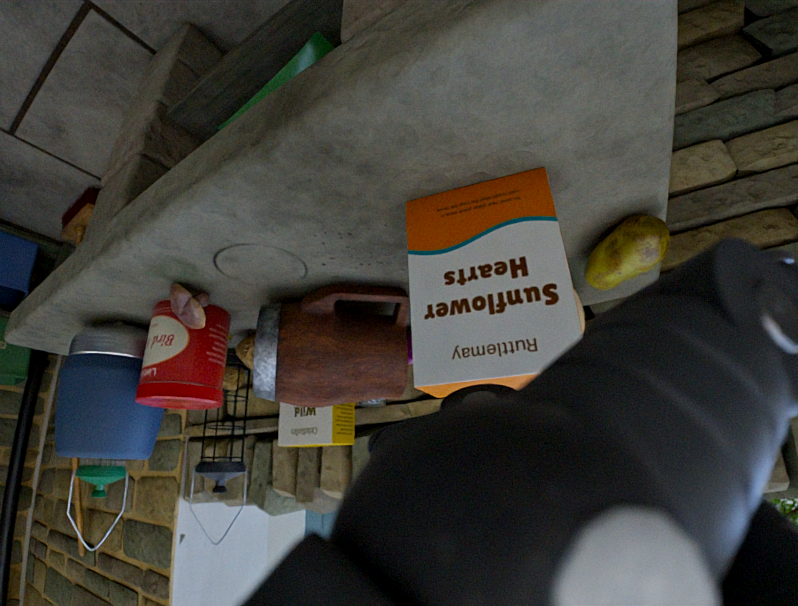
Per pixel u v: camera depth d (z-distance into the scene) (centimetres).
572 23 17.1
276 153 24.8
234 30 84.4
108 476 56.6
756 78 52.7
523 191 26.8
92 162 119.3
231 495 85.1
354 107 21.7
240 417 94.9
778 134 49.0
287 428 63.3
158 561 92.7
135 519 105.3
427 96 21.2
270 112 25.2
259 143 24.7
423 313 26.5
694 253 51.7
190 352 43.9
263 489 81.8
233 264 38.5
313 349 40.0
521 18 17.0
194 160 30.0
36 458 163.1
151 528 98.6
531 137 24.3
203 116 71.6
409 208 29.9
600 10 16.4
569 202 31.0
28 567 142.6
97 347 46.6
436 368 24.9
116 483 114.7
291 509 85.4
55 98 94.0
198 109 69.9
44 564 134.6
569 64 19.3
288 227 32.9
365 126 23.1
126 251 34.9
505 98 21.4
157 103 70.4
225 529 106.9
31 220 144.6
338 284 44.2
